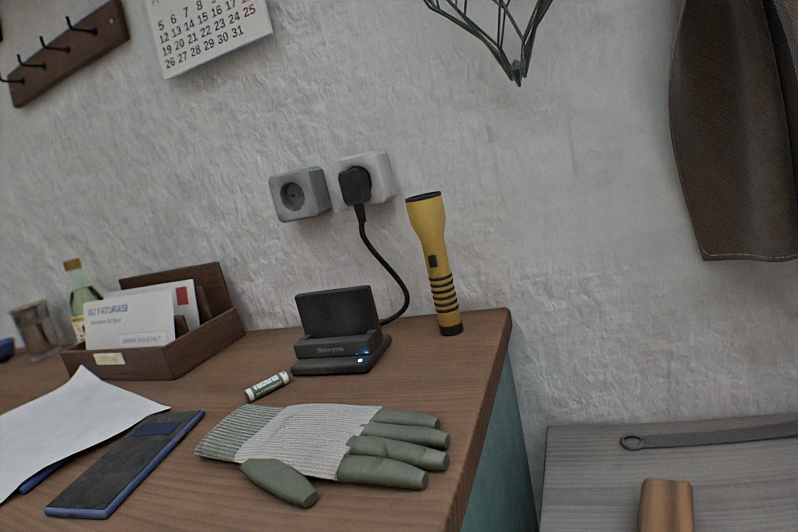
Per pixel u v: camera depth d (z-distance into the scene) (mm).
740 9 362
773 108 362
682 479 444
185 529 288
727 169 438
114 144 730
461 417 356
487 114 523
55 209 831
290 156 624
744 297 482
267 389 473
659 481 407
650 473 466
